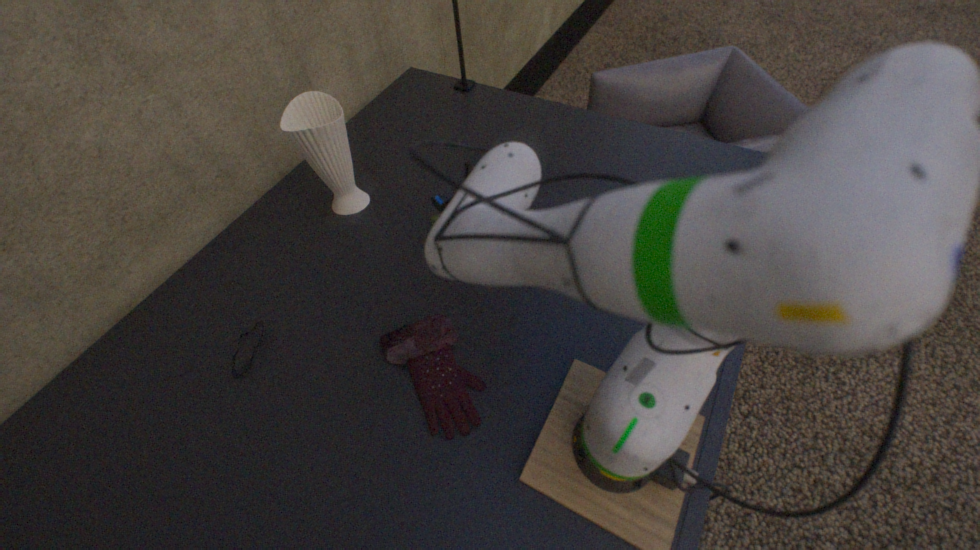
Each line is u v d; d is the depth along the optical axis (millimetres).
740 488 1533
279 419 870
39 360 1020
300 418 868
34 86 842
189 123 1115
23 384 1010
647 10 3659
